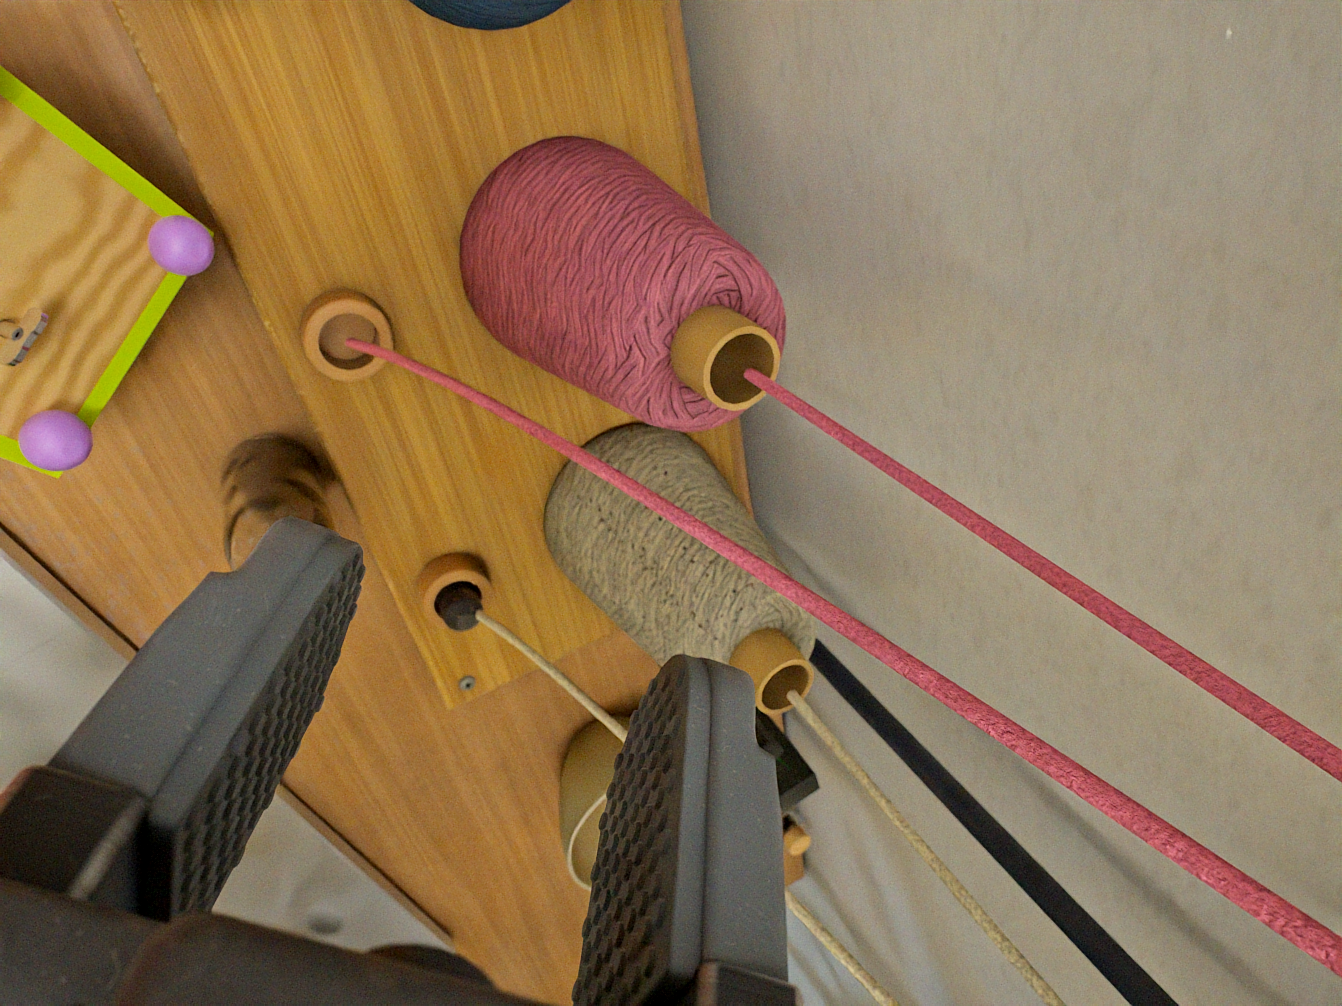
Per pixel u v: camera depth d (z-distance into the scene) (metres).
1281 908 0.098
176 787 0.078
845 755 0.283
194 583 0.374
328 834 0.459
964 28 0.229
